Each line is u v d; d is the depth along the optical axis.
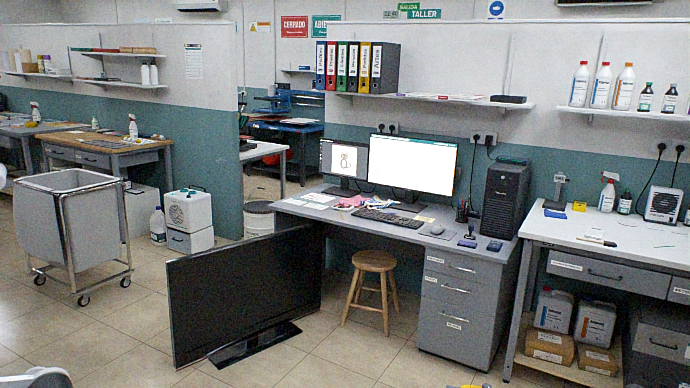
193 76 4.043
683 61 2.322
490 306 2.399
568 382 2.516
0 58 5.588
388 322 3.030
